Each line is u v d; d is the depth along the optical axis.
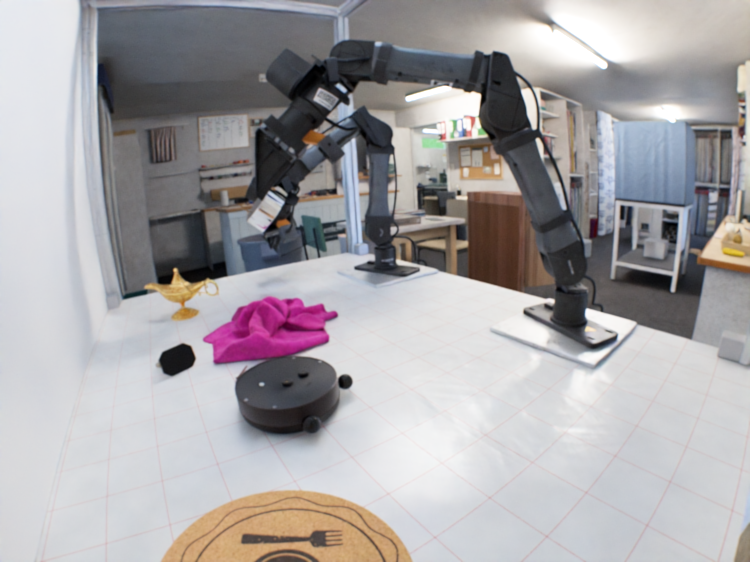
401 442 0.365
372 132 0.895
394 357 0.557
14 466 0.205
